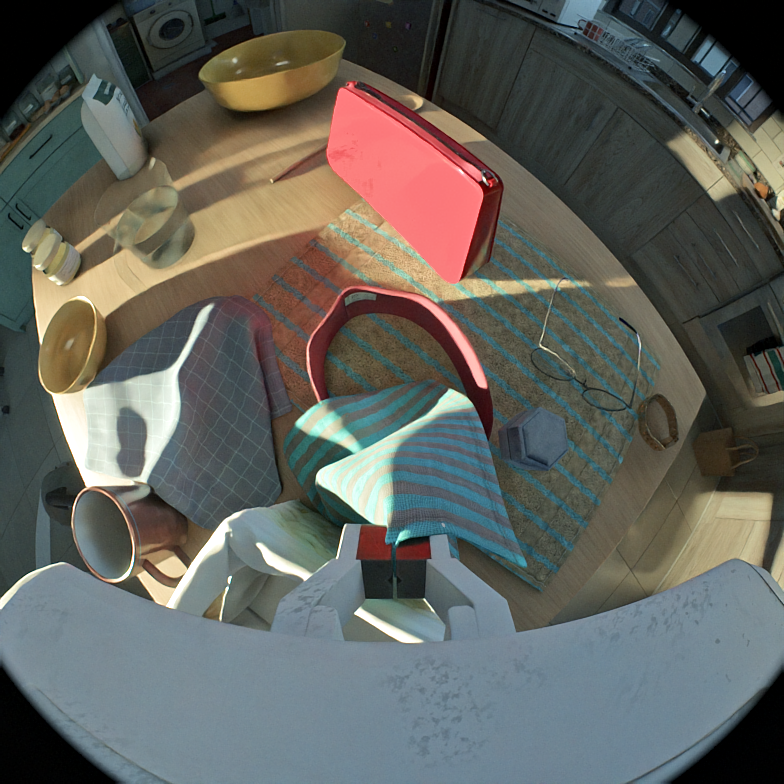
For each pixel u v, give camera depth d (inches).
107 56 20.36
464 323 13.07
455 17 35.04
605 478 12.34
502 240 14.09
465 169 8.59
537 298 13.63
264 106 13.49
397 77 55.77
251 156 14.35
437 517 3.82
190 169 13.99
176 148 14.35
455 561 3.07
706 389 53.76
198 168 14.03
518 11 26.63
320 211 13.81
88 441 10.61
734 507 39.35
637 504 12.40
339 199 14.02
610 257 14.90
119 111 9.35
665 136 28.47
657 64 25.89
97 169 13.87
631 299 14.49
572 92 35.43
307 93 13.72
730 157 24.89
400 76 54.96
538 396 12.75
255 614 9.39
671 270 45.29
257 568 6.29
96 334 10.16
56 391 9.73
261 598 9.66
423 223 11.69
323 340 11.53
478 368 10.88
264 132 14.82
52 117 17.46
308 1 37.39
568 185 52.64
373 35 46.76
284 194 13.90
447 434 6.94
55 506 25.75
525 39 31.64
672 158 30.39
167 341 11.28
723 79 14.84
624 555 46.39
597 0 19.77
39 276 12.02
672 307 49.95
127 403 10.70
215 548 5.74
